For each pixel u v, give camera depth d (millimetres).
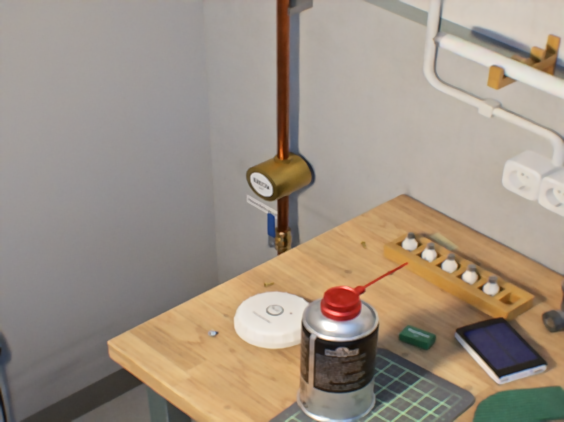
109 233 2460
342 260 1968
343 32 2013
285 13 2007
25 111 2128
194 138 2462
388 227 2040
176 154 2454
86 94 2199
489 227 2012
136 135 2346
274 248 2546
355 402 1649
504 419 1671
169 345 1804
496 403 1696
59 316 2508
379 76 2008
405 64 1946
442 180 2034
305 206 2375
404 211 2076
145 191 2458
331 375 1600
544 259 1957
